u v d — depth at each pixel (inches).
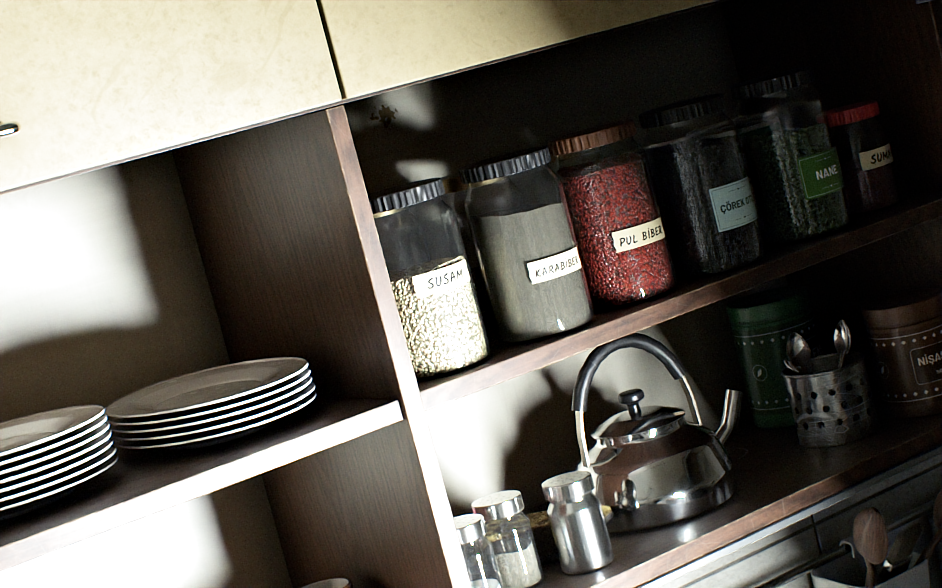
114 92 57.25
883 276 83.29
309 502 70.97
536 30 65.59
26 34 55.84
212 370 69.38
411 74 62.85
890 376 79.09
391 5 62.52
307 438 61.47
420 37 63.08
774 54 84.92
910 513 89.81
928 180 79.62
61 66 56.38
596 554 68.96
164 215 71.86
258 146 66.39
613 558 69.60
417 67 62.98
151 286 71.49
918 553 87.92
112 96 57.21
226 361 73.04
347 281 63.95
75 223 69.97
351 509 68.37
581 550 68.87
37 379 69.01
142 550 70.96
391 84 62.42
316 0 61.35
